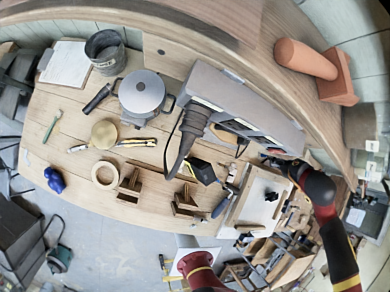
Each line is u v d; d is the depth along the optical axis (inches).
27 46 13.21
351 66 5.34
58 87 14.01
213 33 2.95
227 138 19.84
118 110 17.41
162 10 2.49
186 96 4.40
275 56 3.48
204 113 4.76
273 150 6.57
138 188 16.15
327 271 50.95
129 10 2.26
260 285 97.80
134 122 15.51
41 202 40.42
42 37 11.85
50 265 28.93
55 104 14.27
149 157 19.31
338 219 9.03
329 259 6.81
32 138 13.38
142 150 18.94
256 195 24.59
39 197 39.99
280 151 6.13
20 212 28.98
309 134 5.65
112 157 17.89
